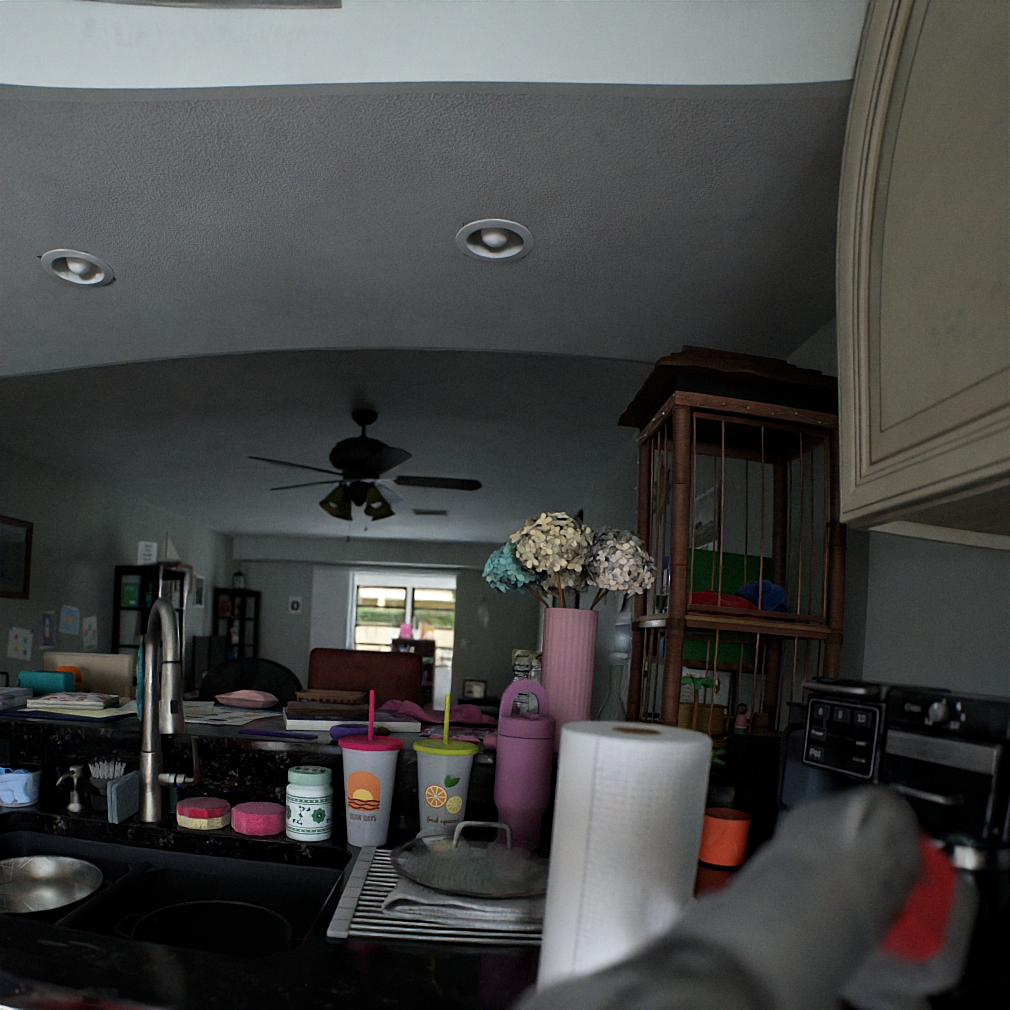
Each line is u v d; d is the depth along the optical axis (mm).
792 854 222
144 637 1281
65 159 938
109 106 839
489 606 8718
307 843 1098
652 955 223
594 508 4697
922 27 649
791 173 898
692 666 1675
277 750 1176
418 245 1228
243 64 796
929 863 225
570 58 770
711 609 1254
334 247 1240
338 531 7764
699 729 1409
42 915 891
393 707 1585
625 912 526
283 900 1104
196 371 2768
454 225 1147
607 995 168
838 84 759
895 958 226
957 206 567
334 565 8780
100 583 5317
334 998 616
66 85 814
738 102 786
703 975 195
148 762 1135
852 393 755
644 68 766
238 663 2208
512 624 8725
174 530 6677
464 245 1214
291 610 8858
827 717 764
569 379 2761
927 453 612
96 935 687
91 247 1187
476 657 8796
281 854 1101
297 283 1400
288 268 1327
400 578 11224
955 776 581
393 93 807
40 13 807
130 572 5506
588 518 4955
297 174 989
